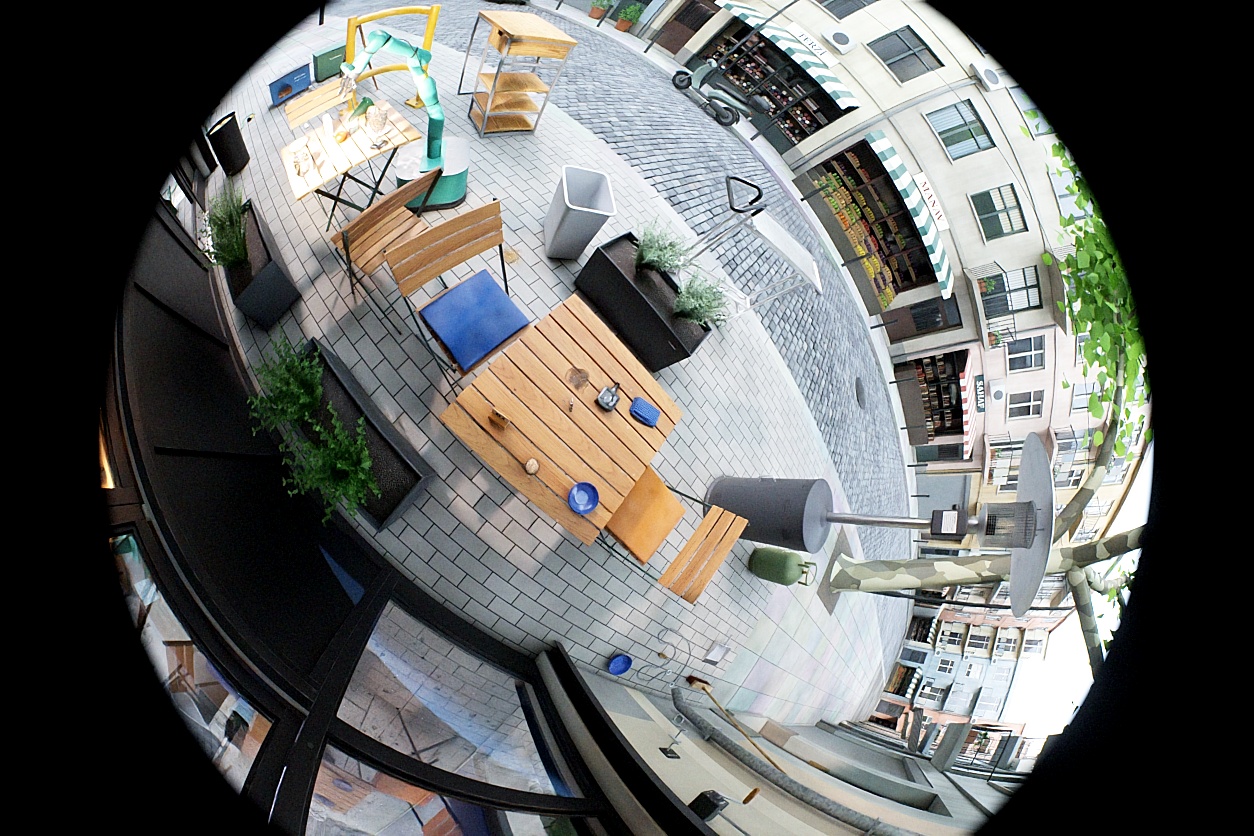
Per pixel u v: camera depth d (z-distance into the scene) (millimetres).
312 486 564
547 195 1633
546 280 1613
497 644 1257
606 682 1518
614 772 597
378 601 767
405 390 1207
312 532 692
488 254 1435
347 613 573
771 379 2640
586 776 588
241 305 449
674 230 2197
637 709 1319
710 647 2053
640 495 1255
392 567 1074
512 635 1352
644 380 1036
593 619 1597
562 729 844
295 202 666
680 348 1589
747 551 2303
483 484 1381
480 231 761
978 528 617
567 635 1506
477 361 988
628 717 1146
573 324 917
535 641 1409
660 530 1292
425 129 1109
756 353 2553
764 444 2492
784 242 1420
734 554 2218
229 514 292
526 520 1473
